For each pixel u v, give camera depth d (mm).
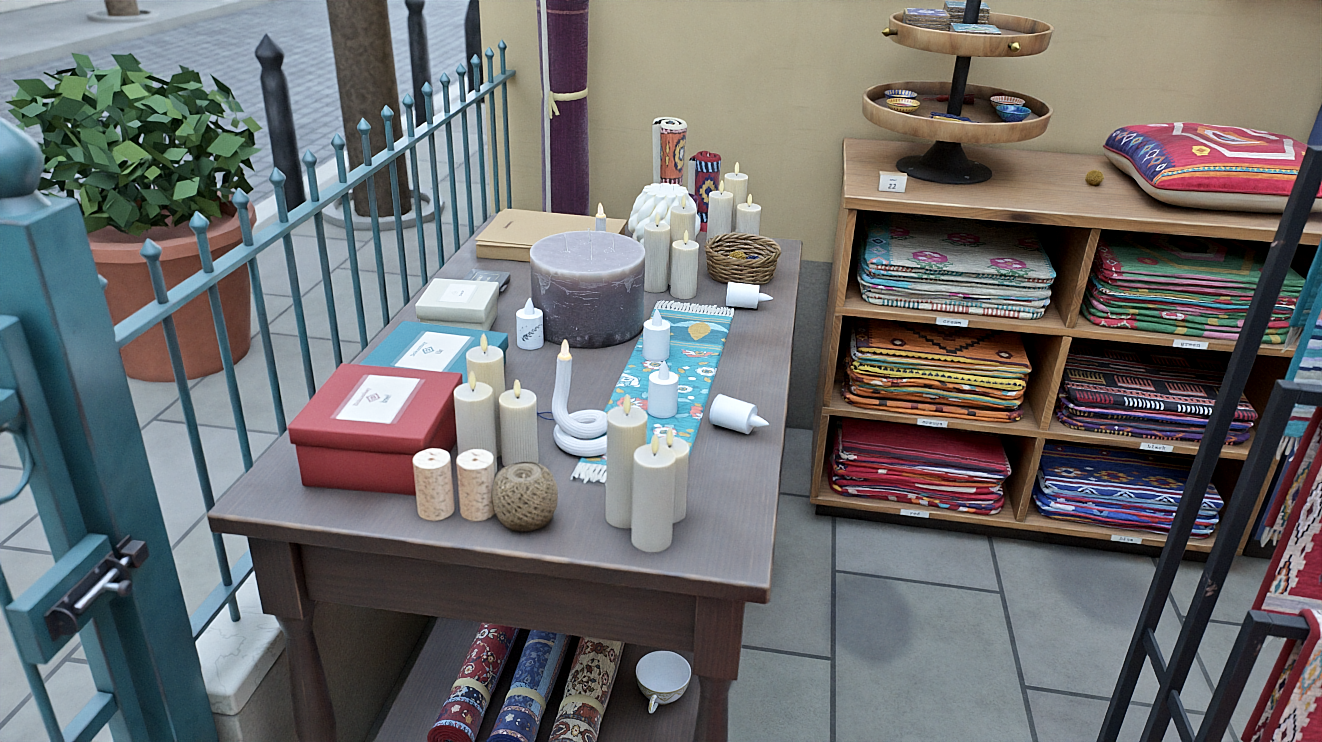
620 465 1199
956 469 2431
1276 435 1242
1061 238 2306
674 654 1796
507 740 1610
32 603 1051
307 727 1456
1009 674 2120
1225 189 2032
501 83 2492
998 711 2028
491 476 1231
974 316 2234
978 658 2158
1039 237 2516
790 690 2056
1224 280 2109
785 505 2630
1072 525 2448
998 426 2335
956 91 2208
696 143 2614
